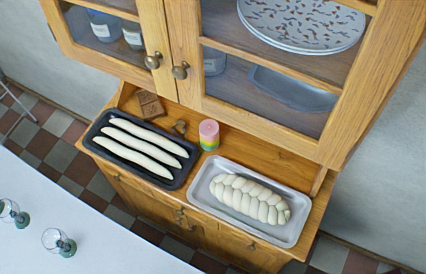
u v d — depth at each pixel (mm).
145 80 777
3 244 1128
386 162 1087
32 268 1088
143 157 1127
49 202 1226
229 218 1029
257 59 551
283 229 1032
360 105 514
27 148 2167
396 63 416
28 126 2263
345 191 1370
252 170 1141
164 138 1168
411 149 973
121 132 1182
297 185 1110
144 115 1235
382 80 452
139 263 1115
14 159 1324
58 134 2226
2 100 2395
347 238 1748
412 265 1641
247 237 1129
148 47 666
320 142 646
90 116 2147
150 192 1259
